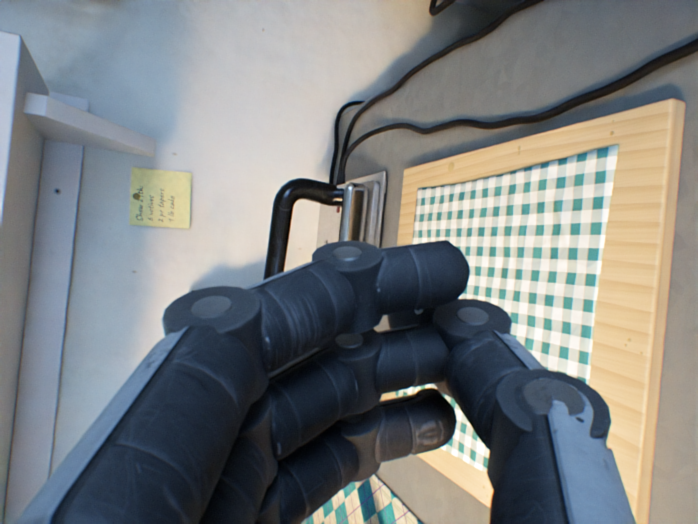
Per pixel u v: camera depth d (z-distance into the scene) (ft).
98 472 0.195
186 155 2.317
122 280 2.225
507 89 1.413
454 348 0.407
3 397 1.773
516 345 0.394
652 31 1.025
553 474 0.275
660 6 1.014
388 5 2.707
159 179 2.264
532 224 1.216
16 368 1.958
